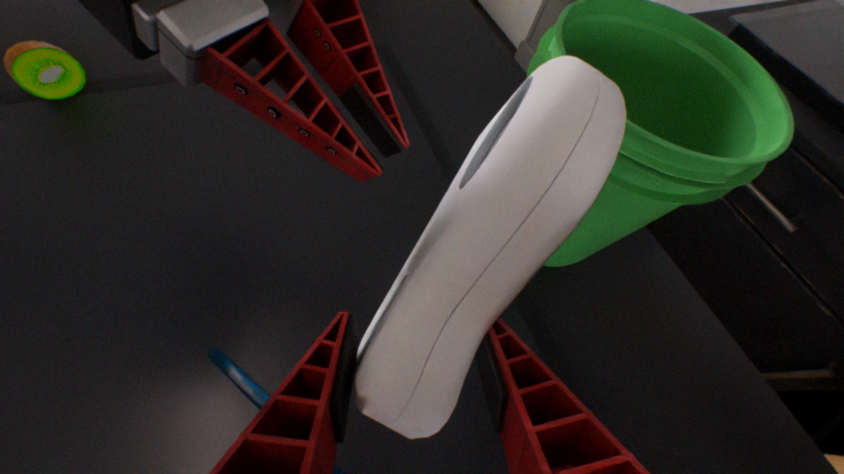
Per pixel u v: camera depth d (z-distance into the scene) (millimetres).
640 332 344
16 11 413
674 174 194
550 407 82
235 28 96
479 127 449
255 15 99
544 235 79
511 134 79
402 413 82
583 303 349
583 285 360
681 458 293
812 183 471
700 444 301
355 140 124
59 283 279
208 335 278
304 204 351
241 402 260
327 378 80
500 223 79
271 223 335
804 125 475
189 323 280
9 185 310
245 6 97
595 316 345
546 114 75
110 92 378
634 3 265
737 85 255
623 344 335
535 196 76
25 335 258
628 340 338
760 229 542
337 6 129
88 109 363
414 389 83
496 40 554
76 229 301
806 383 548
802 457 311
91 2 98
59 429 235
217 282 300
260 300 298
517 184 75
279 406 75
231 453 63
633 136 192
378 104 130
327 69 131
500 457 271
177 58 97
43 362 252
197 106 389
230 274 305
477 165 116
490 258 83
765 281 557
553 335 328
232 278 303
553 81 80
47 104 358
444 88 475
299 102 127
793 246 511
